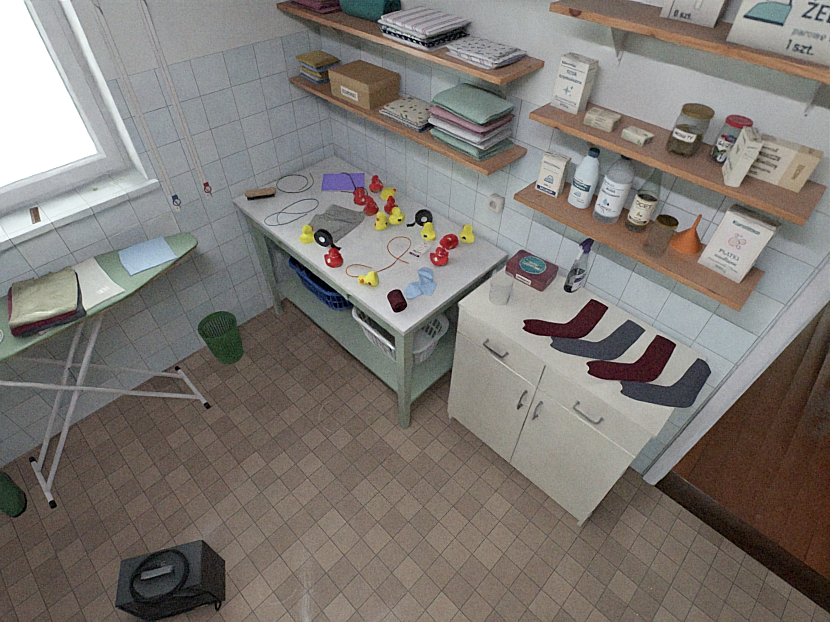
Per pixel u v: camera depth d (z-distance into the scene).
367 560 1.995
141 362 2.526
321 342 2.838
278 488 2.205
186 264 2.417
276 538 2.048
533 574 1.969
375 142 2.422
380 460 2.316
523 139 1.772
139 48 1.766
